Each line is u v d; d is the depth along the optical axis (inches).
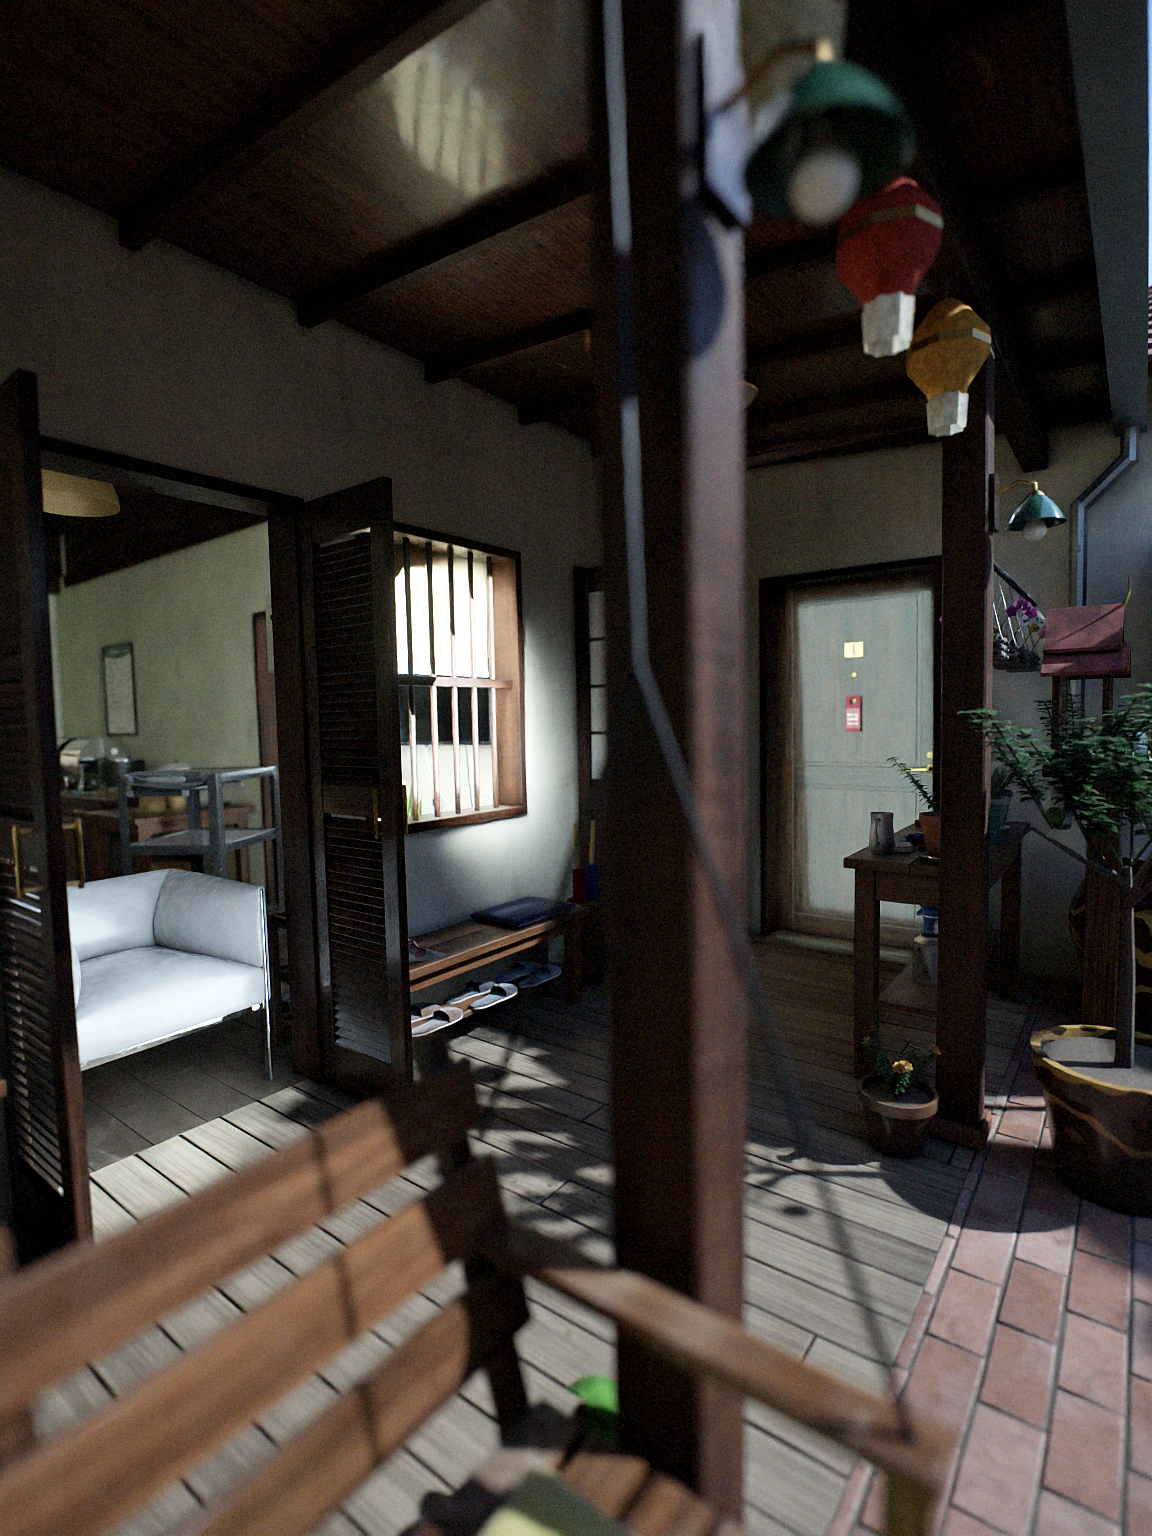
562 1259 32.90
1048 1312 63.24
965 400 75.23
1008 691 143.30
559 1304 65.78
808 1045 116.99
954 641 86.05
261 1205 27.76
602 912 148.18
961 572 85.13
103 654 264.69
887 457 153.51
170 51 60.12
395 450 115.99
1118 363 101.85
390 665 93.07
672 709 30.46
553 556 147.38
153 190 78.37
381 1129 32.30
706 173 28.75
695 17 28.68
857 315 98.82
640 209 29.80
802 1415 25.22
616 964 32.96
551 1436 33.62
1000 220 77.35
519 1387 35.19
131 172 75.52
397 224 83.14
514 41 58.16
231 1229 26.77
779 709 177.55
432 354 116.94
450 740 153.05
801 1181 82.61
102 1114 99.88
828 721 170.90
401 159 72.41
